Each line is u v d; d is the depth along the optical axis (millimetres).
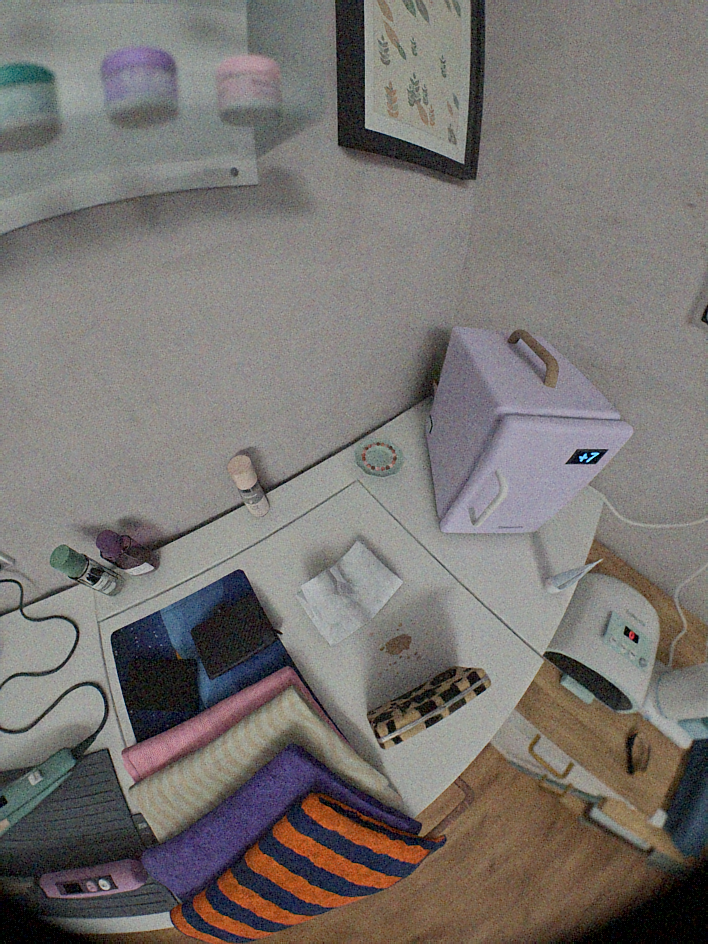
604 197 243
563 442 210
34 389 171
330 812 76
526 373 278
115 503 279
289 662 227
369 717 163
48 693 125
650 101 119
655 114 125
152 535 344
